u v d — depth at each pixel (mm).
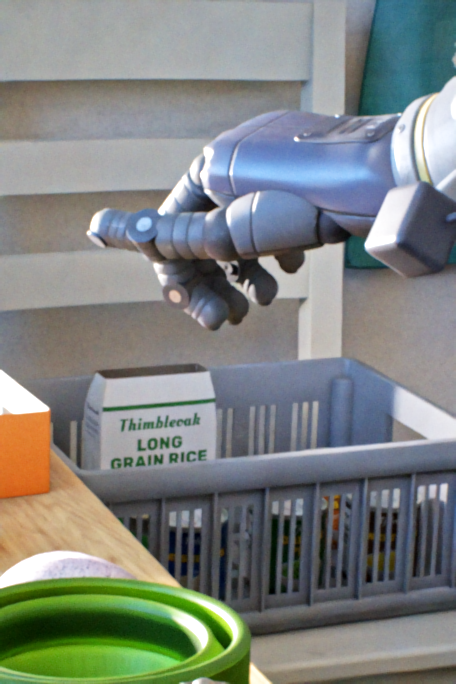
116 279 1858
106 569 786
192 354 2003
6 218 1885
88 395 1678
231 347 2018
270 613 1571
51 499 1034
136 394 1661
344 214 742
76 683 637
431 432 1696
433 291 2093
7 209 1883
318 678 1541
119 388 1654
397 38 1947
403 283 2076
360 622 1618
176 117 1923
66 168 1816
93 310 1947
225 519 1579
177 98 1917
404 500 1601
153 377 1666
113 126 1900
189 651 716
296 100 1967
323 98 1879
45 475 1040
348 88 1986
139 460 1677
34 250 1905
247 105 1948
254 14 1851
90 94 1882
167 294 823
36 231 1900
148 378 1664
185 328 1992
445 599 1638
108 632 737
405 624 1618
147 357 1985
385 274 2064
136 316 1967
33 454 1033
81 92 1878
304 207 750
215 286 834
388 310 2078
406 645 1574
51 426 1966
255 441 1830
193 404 1684
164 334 1985
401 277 2073
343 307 2056
